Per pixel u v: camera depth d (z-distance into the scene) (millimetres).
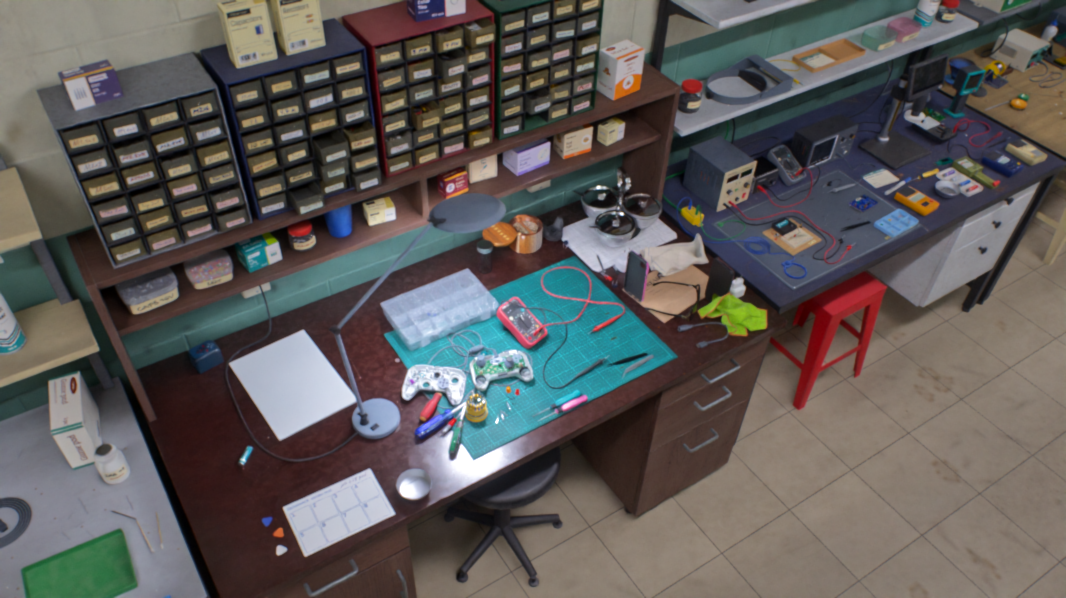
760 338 2338
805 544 2716
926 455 2979
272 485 1938
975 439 3036
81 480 1933
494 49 2001
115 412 2073
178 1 1682
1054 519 2809
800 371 3243
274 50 1723
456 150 2113
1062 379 3253
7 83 1602
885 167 2912
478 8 1925
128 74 1676
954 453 2989
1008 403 3160
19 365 1778
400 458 2001
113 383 2129
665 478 2647
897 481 2898
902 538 2742
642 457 2506
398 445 2028
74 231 1859
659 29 2427
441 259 2507
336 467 1978
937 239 2977
